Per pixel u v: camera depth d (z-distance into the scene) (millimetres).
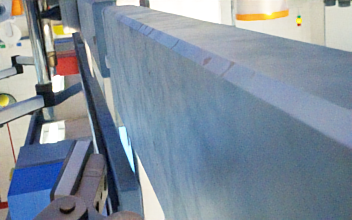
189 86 138
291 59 101
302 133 71
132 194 649
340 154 61
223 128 111
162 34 177
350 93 71
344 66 89
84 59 1837
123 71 320
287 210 81
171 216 212
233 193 111
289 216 81
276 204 86
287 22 6971
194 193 155
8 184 6642
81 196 157
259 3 974
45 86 1099
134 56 250
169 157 192
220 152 117
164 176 213
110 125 944
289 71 90
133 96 285
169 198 209
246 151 97
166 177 208
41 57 1090
